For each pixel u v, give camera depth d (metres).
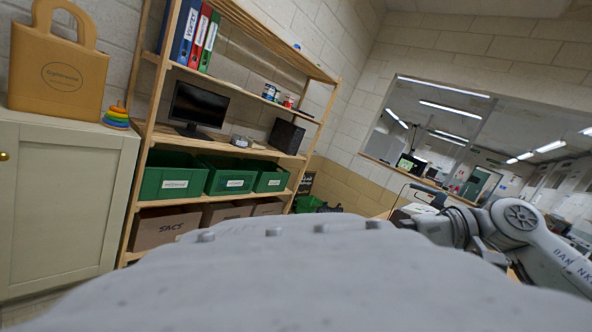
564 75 1.964
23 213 0.924
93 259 1.207
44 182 0.928
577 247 3.697
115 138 1.032
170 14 0.999
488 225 0.324
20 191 0.889
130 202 1.230
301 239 0.074
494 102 3.850
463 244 0.340
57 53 0.881
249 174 1.851
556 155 6.342
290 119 2.444
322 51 2.335
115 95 1.279
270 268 0.050
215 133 1.814
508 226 0.318
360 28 2.624
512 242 0.318
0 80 0.975
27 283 1.034
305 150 2.920
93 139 0.976
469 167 9.766
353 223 0.096
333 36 2.356
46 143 0.882
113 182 1.113
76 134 0.928
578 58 1.918
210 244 0.074
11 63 0.816
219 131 1.872
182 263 0.058
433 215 0.366
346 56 2.667
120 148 1.064
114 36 1.170
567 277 0.283
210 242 0.076
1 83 0.980
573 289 0.280
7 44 0.947
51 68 0.887
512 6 2.054
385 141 5.839
